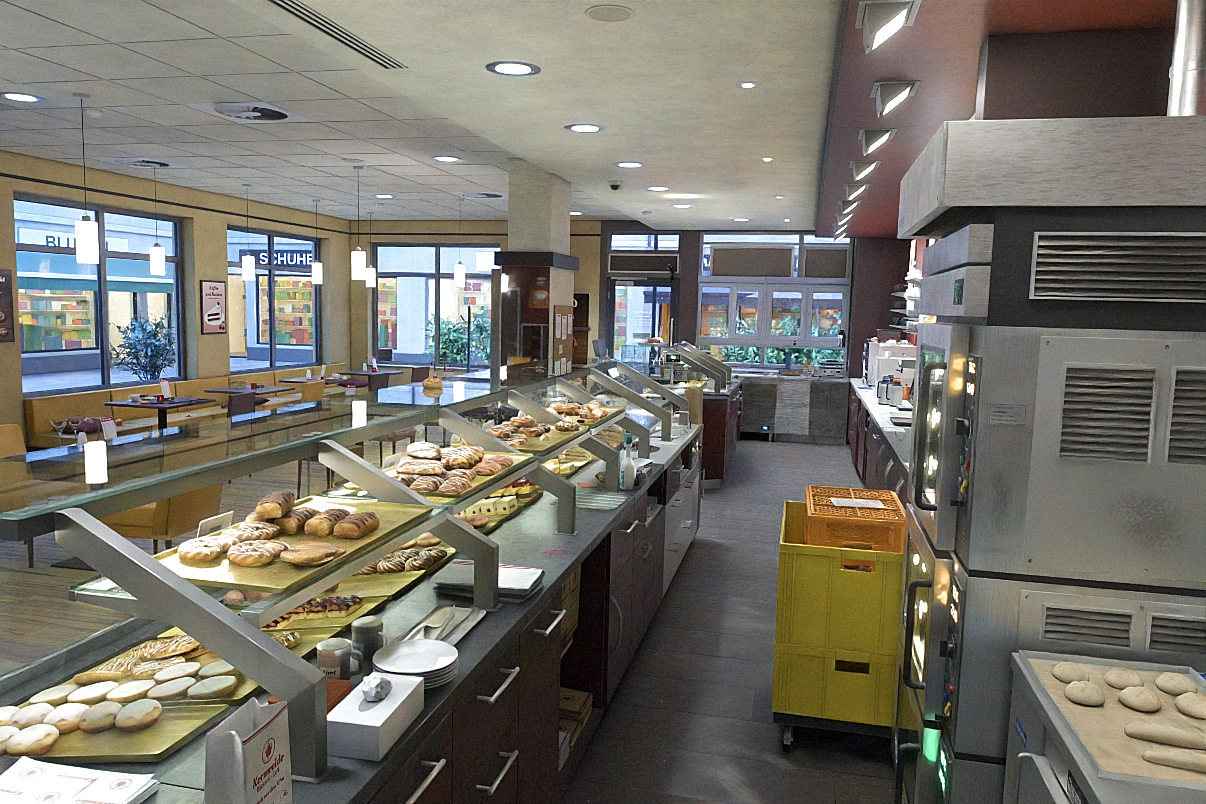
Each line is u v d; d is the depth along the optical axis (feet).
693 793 10.565
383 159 25.376
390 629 7.461
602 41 12.118
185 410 32.979
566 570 9.315
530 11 10.951
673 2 10.500
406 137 21.871
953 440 8.180
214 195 34.542
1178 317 7.145
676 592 18.010
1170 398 7.160
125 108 19.285
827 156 18.358
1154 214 7.109
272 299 39.523
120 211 30.573
